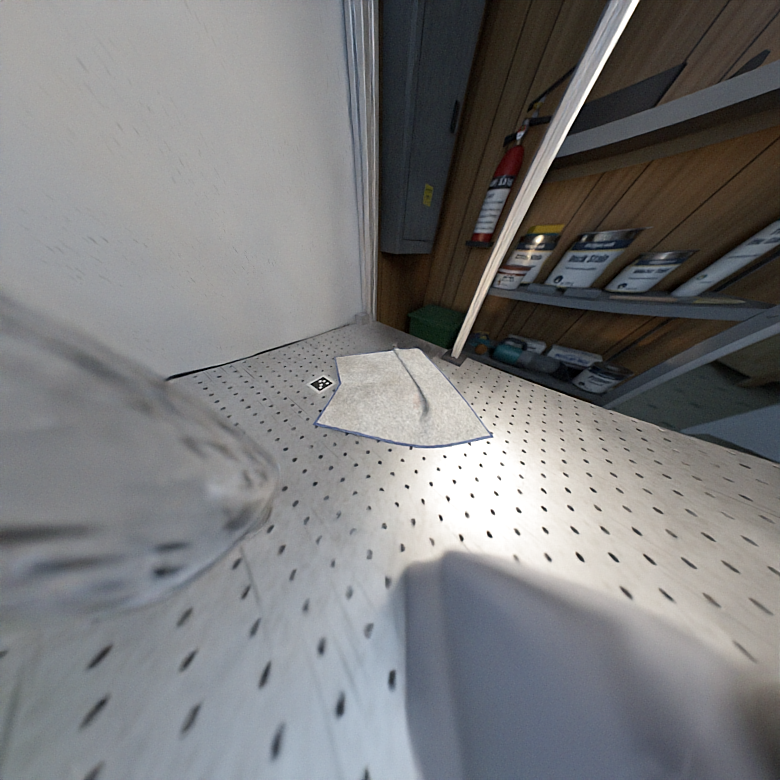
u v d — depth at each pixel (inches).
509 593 2.98
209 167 11.67
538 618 2.76
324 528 7.79
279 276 15.74
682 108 22.11
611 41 9.29
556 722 2.45
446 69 25.25
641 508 10.09
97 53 9.63
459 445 11.39
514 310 45.00
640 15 28.65
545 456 11.49
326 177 15.80
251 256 14.05
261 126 12.53
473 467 10.38
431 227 35.71
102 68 9.72
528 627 2.75
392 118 23.91
